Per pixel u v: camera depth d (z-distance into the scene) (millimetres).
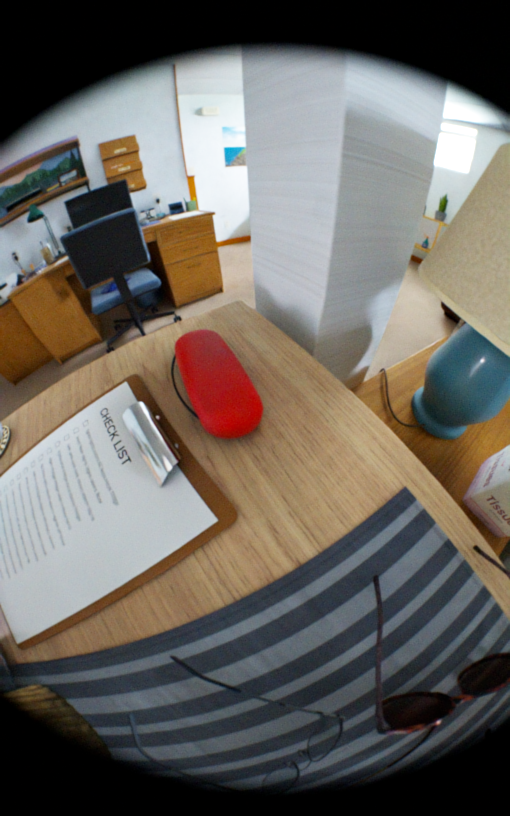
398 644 114
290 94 77
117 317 1729
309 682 102
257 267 343
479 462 351
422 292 1962
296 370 270
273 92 81
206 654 116
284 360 279
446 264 174
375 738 56
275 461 209
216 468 206
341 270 240
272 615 137
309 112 90
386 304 343
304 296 292
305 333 340
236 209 2363
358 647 117
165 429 224
